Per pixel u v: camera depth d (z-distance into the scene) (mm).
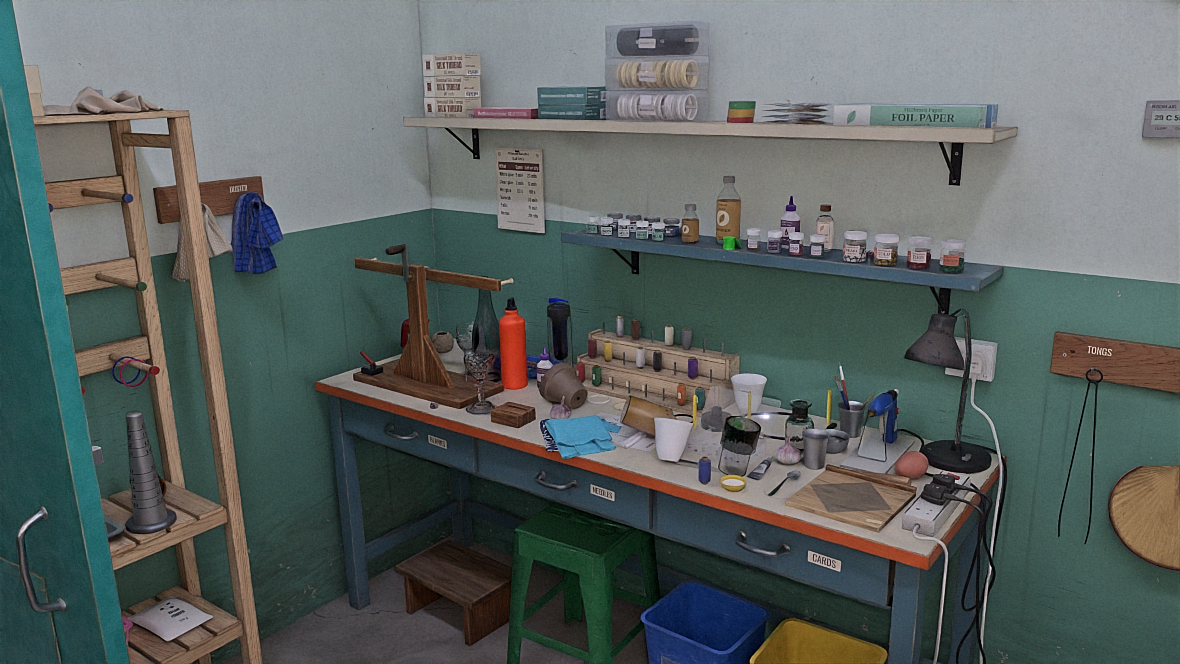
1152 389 1923
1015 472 2132
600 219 2680
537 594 3007
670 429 2096
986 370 2094
